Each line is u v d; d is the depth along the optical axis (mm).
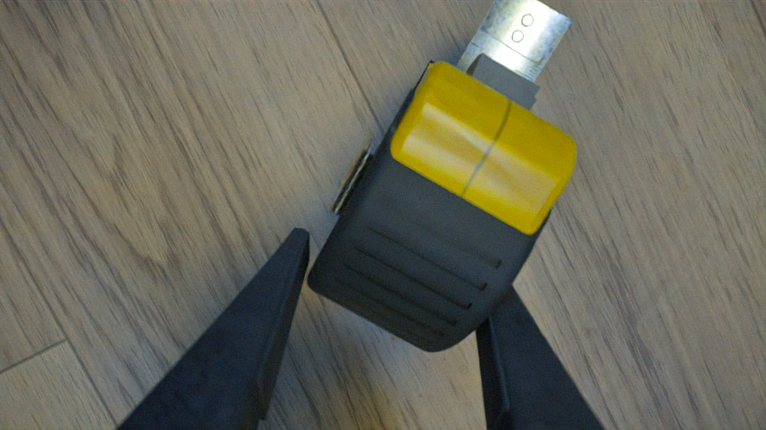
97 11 212
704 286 224
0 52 213
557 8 214
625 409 228
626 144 219
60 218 219
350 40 214
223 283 222
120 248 220
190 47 214
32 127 216
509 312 116
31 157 217
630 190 220
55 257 220
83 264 220
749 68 217
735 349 226
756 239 222
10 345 223
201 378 93
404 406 227
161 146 217
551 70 216
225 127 217
